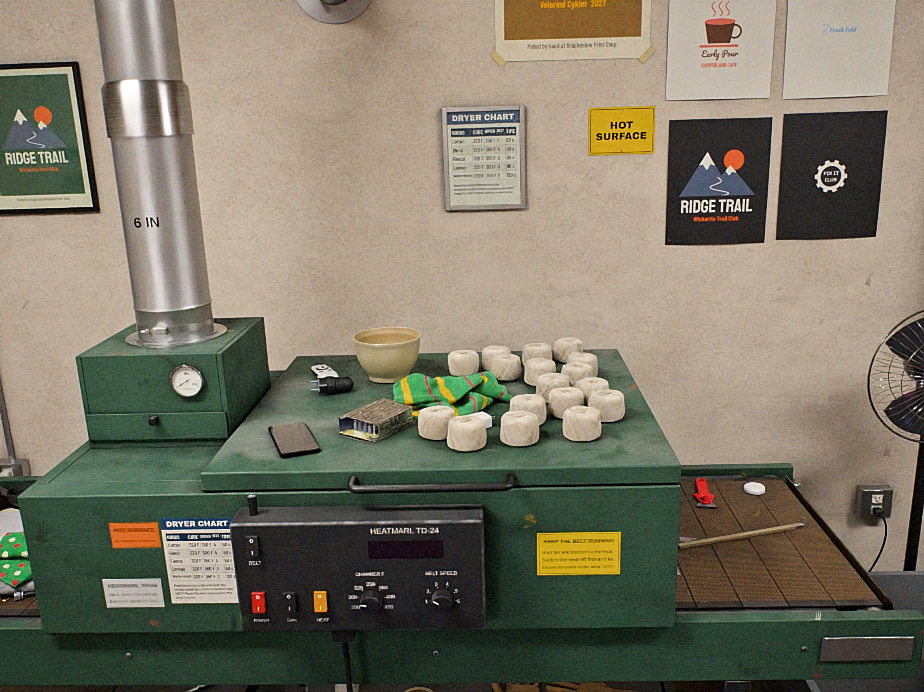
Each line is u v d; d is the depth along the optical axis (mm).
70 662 1610
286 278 2659
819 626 1543
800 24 2411
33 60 2499
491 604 1527
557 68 2465
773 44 2431
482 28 2441
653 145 2515
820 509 2823
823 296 2627
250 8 2443
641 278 2627
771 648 1559
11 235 2645
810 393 2714
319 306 2680
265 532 1422
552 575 1507
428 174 2559
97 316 2710
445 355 2167
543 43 2446
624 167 2537
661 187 2550
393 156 2547
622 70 2462
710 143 2507
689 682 2603
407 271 2642
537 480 1460
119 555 1521
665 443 1539
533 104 2495
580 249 2608
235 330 1829
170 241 1682
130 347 1713
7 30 2478
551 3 2416
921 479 2463
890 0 2387
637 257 2610
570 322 2672
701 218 2568
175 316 1719
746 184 2537
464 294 2657
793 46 2427
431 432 1578
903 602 2267
